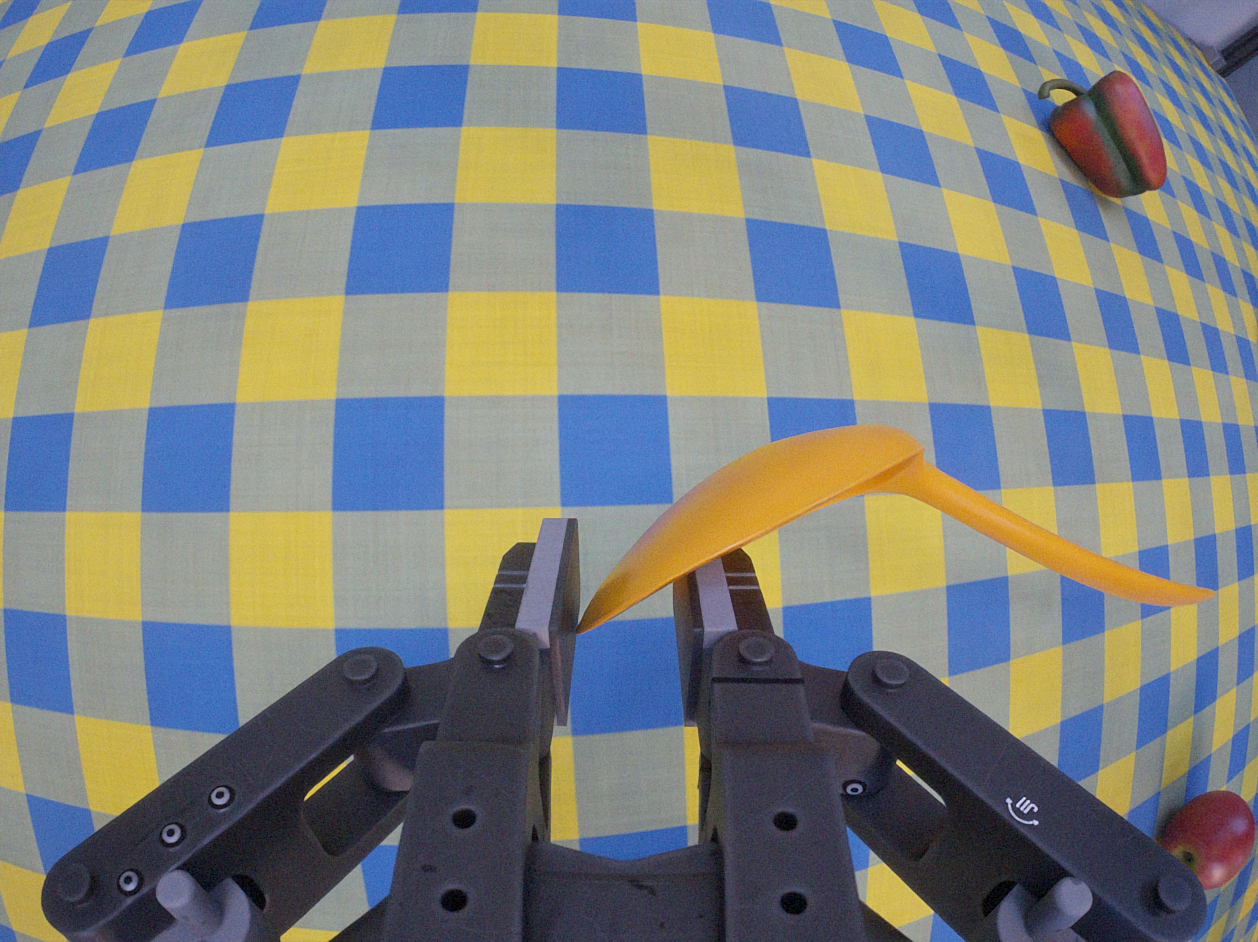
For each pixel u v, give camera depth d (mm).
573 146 239
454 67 236
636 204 240
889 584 235
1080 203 310
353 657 75
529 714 69
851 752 73
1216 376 324
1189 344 319
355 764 81
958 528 246
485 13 244
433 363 214
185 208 202
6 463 170
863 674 75
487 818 50
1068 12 379
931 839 67
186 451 190
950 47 311
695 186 247
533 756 62
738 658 79
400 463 206
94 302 188
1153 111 382
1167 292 321
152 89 205
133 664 173
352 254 214
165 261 198
